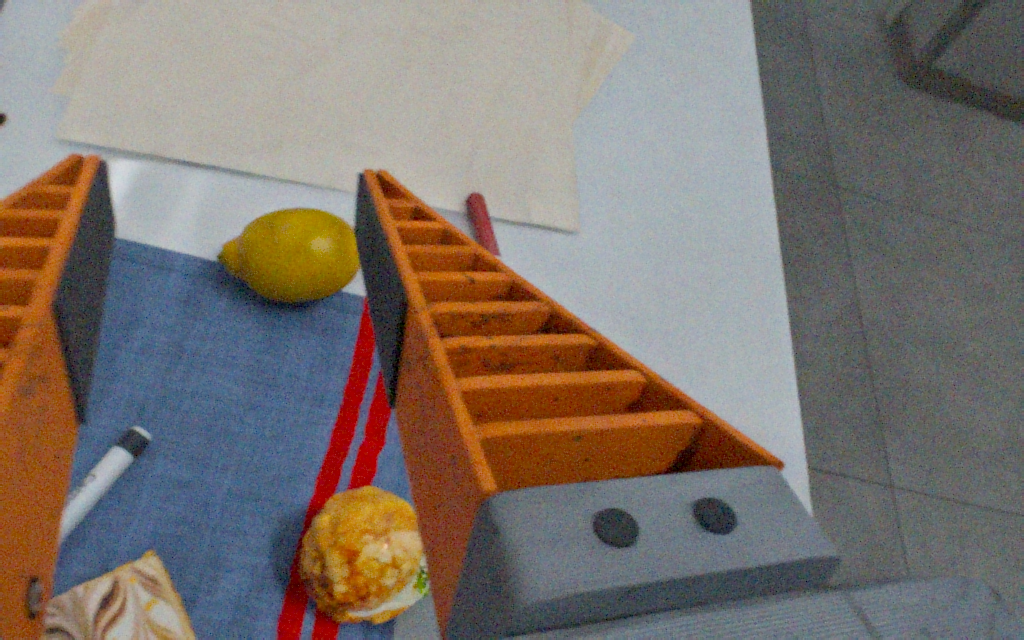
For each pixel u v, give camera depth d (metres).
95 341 0.107
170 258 0.389
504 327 0.104
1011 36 2.327
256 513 0.336
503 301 0.112
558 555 0.068
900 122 2.357
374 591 0.295
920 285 1.981
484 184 0.470
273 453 0.352
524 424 0.082
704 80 0.598
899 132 2.326
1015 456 1.758
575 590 0.065
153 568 0.266
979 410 1.804
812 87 2.324
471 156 0.480
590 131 0.530
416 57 0.514
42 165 0.398
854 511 1.556
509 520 0.071
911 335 1.874
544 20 0.574
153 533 0.321
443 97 0.501
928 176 2.247
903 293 1.946
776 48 2.382
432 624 0.333
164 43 0.459
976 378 1.857
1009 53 2.374
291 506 0.342
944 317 1.942
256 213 0.419
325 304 0.400
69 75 0.429
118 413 0.342
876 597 0.062
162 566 0.291
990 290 2.049
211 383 0.361
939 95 2.505
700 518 0.074
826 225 2.003
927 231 2.108
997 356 1.920
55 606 0.252
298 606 0.321
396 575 0.297
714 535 0.074
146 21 0.465
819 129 2.220
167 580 0.266
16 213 0.102
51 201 0.109
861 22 2.615
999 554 1.600
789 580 0.076
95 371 0.349
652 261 0.482
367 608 0.301
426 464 0.094
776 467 0.084
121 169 0.410
